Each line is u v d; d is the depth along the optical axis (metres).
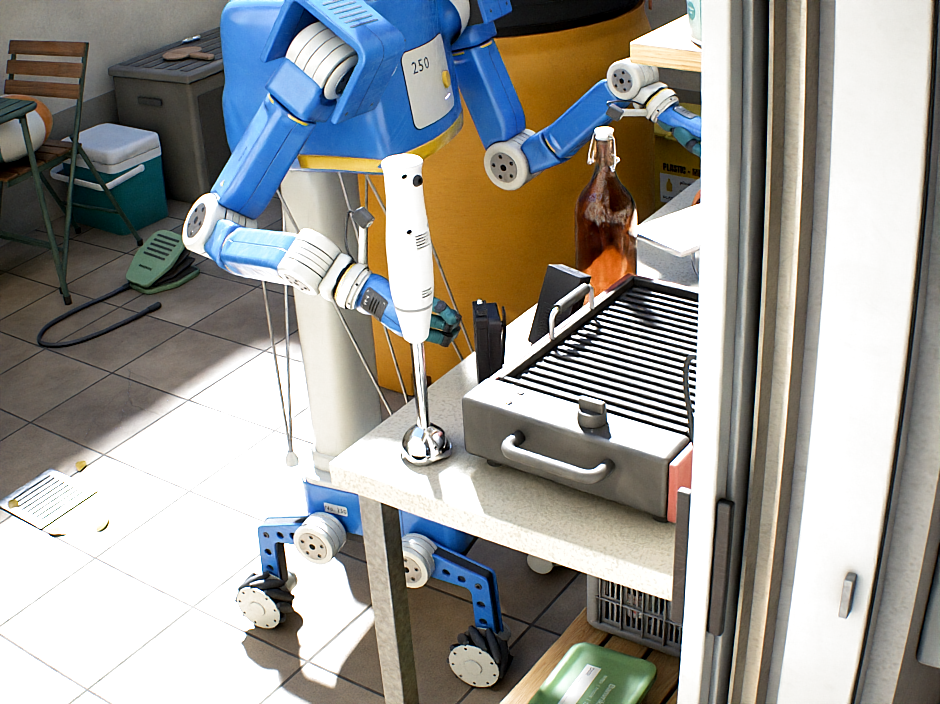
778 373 0.982
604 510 1.424
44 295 4.177
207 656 2.499
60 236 4.663
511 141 2.297
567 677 1.963
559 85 2.988
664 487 1.348
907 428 0.925
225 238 1.881
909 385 0.894
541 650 2.466
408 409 1.655
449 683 2.396
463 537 2.388
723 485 0.987
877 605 1.003
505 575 2.693
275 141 1.904
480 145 3.019
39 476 3.139
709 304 0.905
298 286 1.723
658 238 1.818
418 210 1.396
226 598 2.670
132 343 3.803
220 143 4.809
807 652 1.022
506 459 1.475
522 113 2.315
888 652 1.033
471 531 1.453
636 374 1.514
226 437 3.276
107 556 2.824
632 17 3.123
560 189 3.109
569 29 2.971
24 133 3.775
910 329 0.852
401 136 2.035
